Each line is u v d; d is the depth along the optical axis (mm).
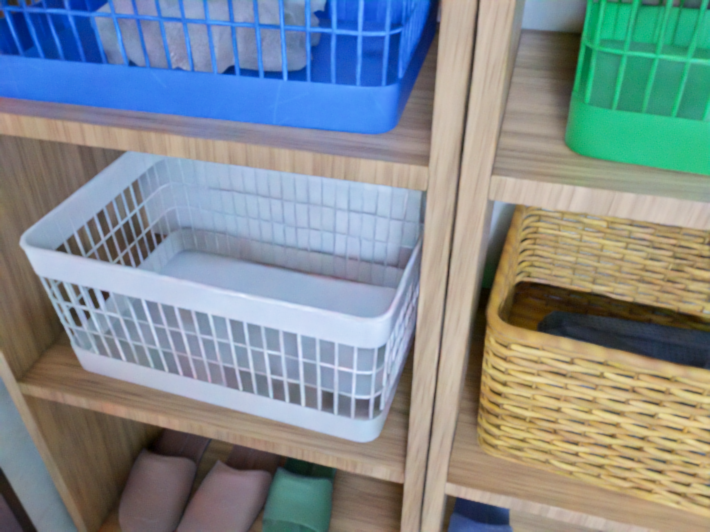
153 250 870
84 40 579
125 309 770
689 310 710
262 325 553
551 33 596
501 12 332
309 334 541
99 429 855
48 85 468
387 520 901
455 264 435
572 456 567
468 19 338
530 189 387
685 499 551
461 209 408
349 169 413
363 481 950
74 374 692
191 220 840
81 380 685
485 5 332
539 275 750
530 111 461
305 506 867
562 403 530
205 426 637
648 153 391
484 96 360
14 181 636
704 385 466
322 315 521
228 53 470
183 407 656
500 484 583
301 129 440
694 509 554
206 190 833
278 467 918
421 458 573
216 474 903
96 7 645
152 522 868
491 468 596
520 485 582
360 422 600
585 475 578
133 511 878
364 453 610
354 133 434
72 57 545
